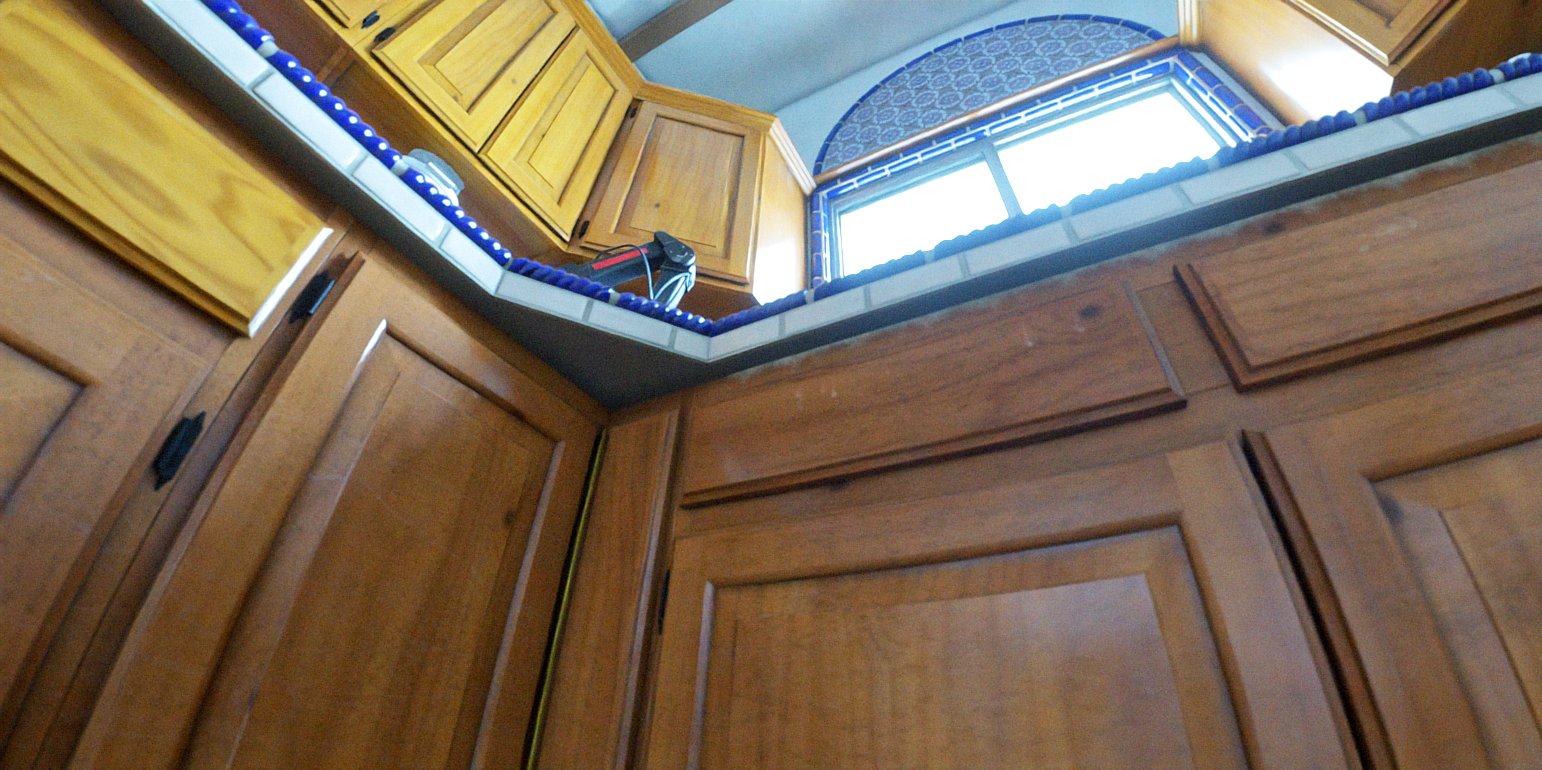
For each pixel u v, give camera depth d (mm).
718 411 656
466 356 582
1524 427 249
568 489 664
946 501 451
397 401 499
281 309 436
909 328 603
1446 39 665
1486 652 215
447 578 495
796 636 452
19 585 228
